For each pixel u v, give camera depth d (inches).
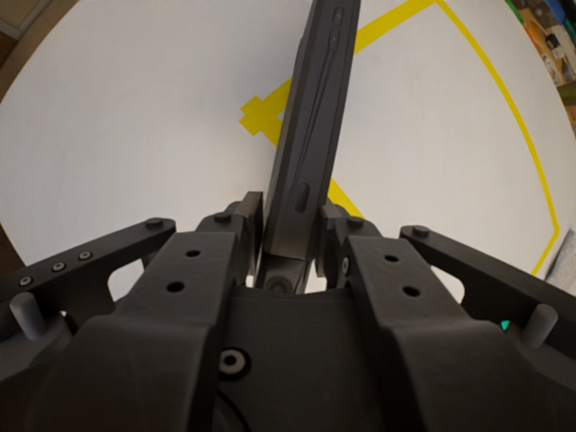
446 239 2.19
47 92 7.22
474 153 9.33
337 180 8.98
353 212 9.19
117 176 8.23
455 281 10.16
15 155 7.43
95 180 8.15
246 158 8.60
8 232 7.89
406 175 9.18
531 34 14.40
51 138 7.62
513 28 8.46
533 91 9.17
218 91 8.14
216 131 8.36
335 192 9.03
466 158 9.32
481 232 9.94
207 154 8.46
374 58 8.38
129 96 7.81
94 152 7.98
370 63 8.40
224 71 8.04
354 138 8.80
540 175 9.96
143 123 8.05
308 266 3.38
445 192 9.44
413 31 8.27
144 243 2.02
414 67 8.54
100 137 7.93
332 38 2.94
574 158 10.25
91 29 7.00
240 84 8.17
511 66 8.84
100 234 8.47
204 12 7.53
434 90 8.75
